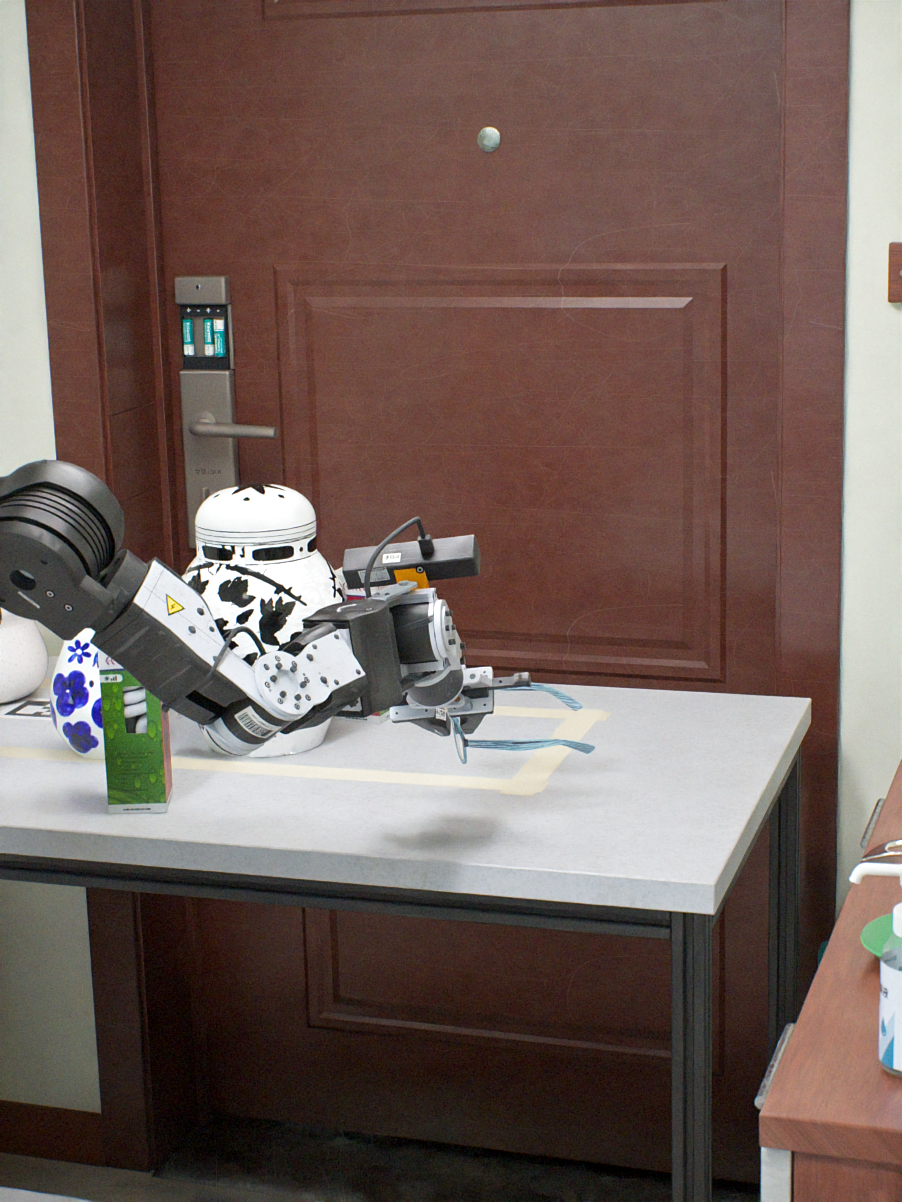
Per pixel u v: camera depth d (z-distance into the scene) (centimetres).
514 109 273.7
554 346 278.7
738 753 227.9
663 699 249.6
